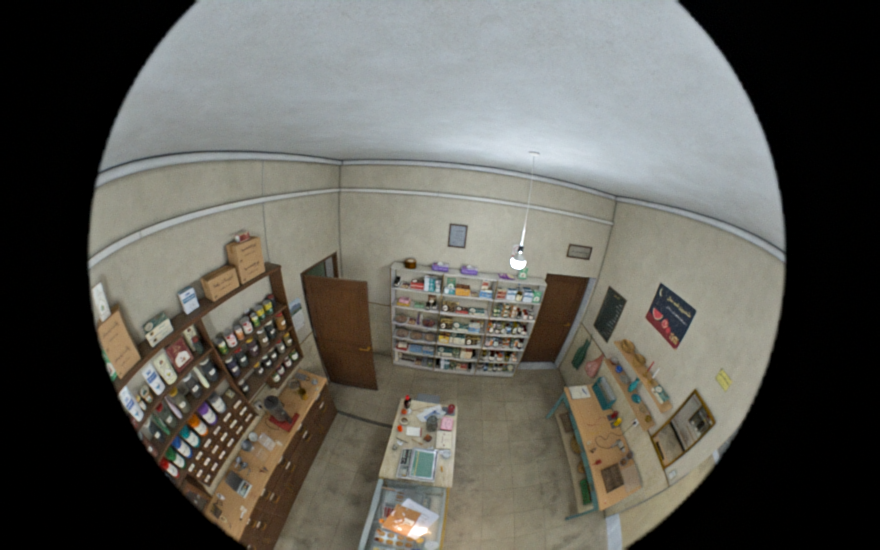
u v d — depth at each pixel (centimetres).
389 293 345.1
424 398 254.4
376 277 338.6
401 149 185.0
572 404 204.6
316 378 216.3
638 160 67.3
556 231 285.6
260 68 25.7
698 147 23.6
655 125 31.5
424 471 121.2
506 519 102.4
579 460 153.0
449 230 301.4
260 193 151.9
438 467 133.3
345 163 280.5
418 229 307.3
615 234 260.0
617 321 228.8
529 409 278.4
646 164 66.7
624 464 88.0
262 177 149.8
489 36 25.0
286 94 45.5
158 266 52.0
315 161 220.4
